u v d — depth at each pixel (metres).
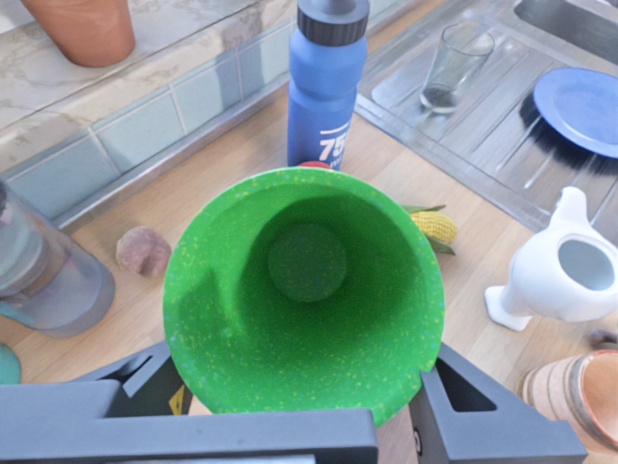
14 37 0.355
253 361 0.132
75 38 0.307
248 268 0.169
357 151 0.490
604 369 0.305
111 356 0.342
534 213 0.450
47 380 0.329
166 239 0.407
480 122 0.537
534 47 0.642
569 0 0.724
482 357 0.360
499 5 0.697
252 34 0.419
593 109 0.556
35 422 0.071
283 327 0.167
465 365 0.103
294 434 0.065
